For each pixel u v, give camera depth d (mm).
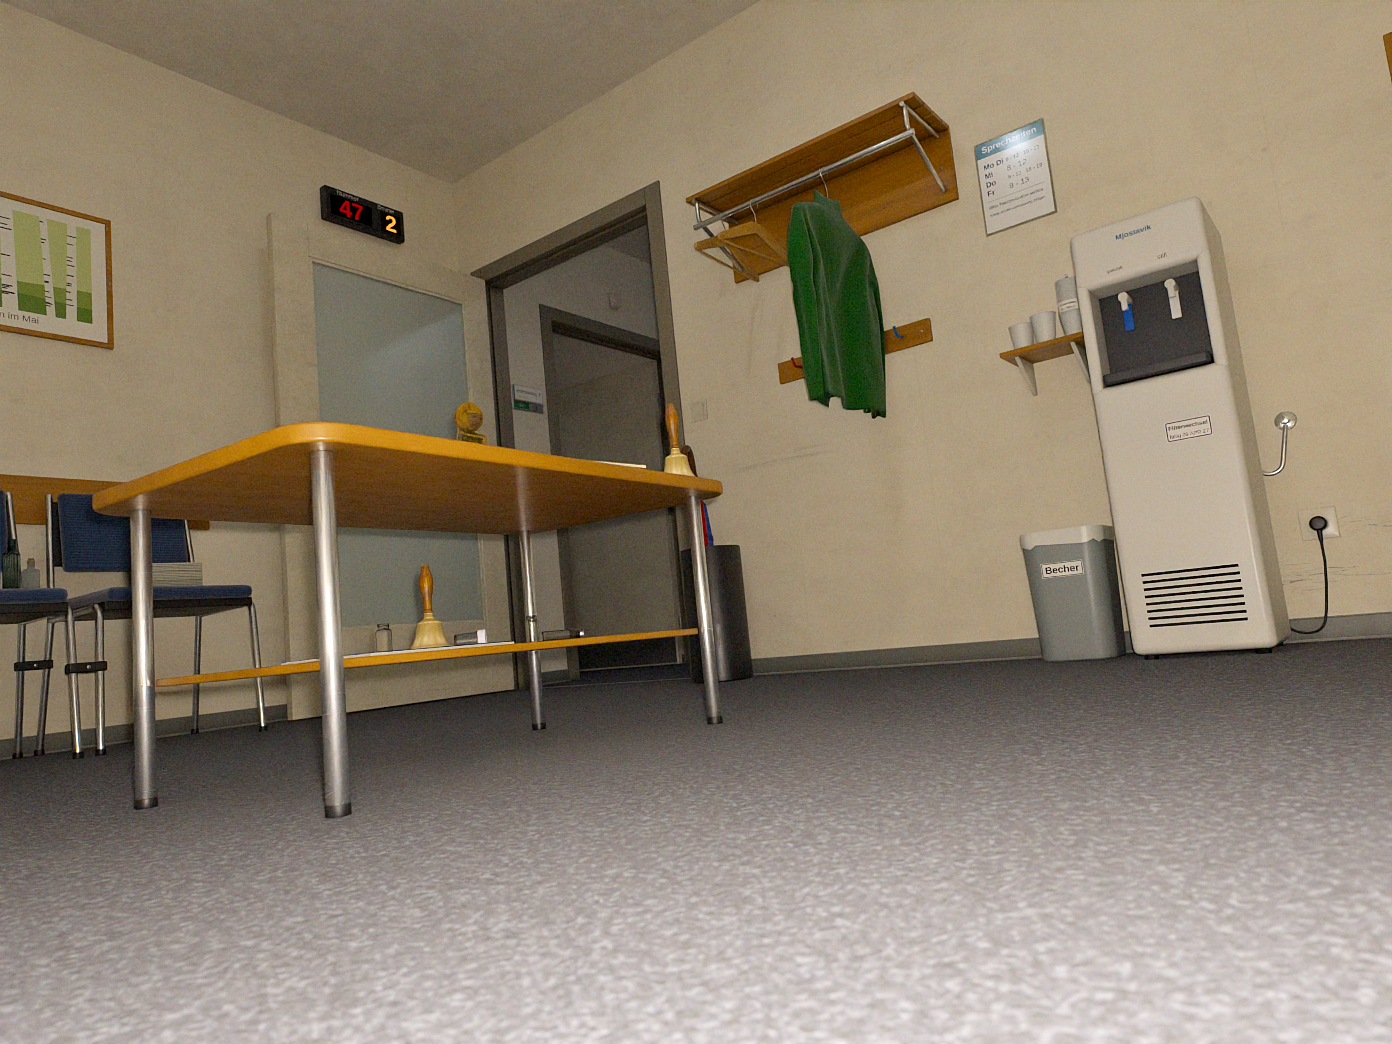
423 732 2238
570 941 531
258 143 3872
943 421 3024
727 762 1198
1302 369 2426
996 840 665
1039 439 2832
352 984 496
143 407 3349
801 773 1050
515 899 633
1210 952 427
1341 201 2390
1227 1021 358
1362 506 2337
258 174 3849
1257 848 585
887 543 3129
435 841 865
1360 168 2369
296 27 3451
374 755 1775
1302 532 2404
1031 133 2880
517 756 1510
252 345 3711
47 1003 518
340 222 4065
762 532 3442
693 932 525
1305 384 2420
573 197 4137
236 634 3485
